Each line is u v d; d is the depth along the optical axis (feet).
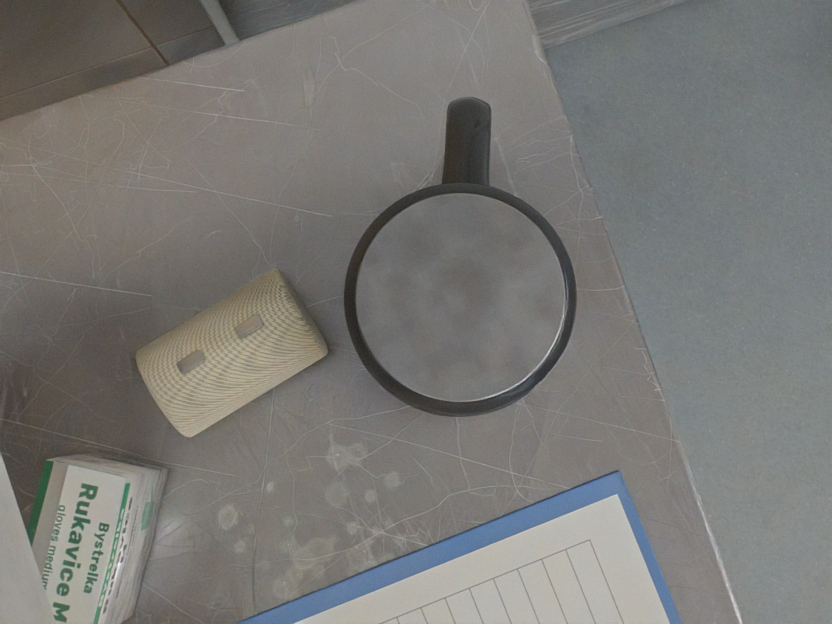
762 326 5.836
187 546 2.703
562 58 5.890
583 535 2.690
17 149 2.740
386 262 2.183
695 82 5.883
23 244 2.731
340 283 2.725
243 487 2.708
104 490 2.342
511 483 2.706
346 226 2.730
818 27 5.892
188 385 2.564
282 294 2.568
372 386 2.716
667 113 5.878
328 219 2.731
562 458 2.708
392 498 2.706
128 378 2.719
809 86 5.881
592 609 2.683
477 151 2.315
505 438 2.710
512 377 2.174
